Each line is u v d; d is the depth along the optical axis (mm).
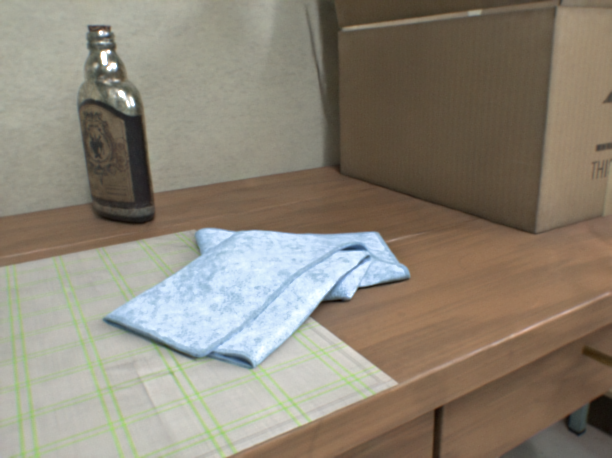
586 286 357
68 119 611
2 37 557
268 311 316
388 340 299
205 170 715
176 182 698
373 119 645
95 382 265
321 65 769
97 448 218
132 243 476
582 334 340
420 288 364
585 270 383
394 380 261
